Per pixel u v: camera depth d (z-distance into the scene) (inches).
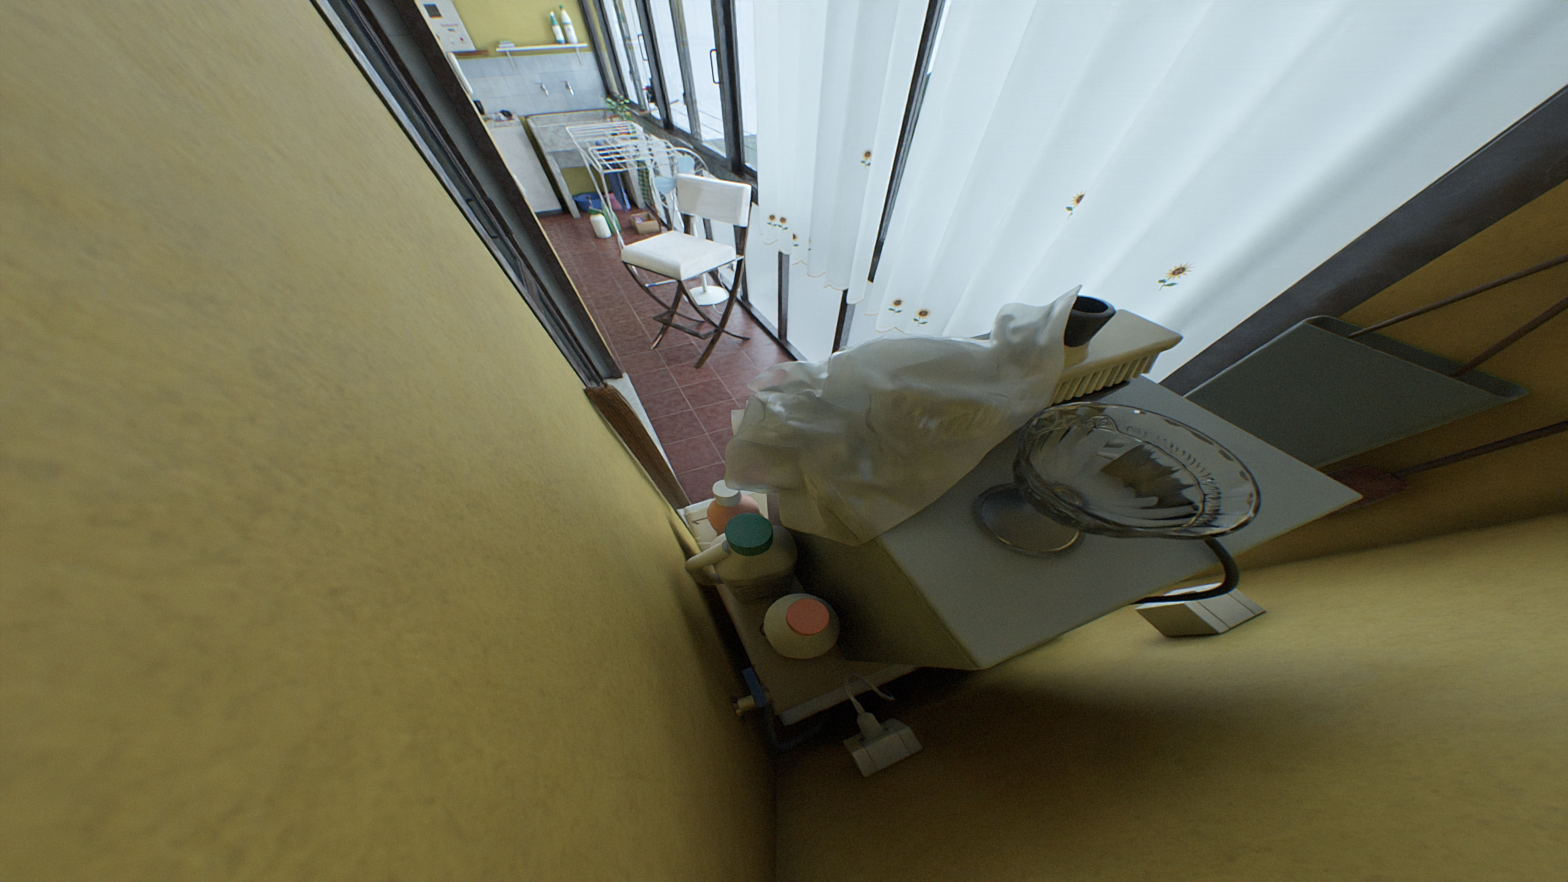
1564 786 6.33
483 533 6.11
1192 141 22.48
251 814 2.34
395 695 3.53
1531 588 12.11
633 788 6.74
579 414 18.47
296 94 7.13
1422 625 12.43
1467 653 10.33
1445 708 8.83
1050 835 9.72
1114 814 9.57
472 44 124.31
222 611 2.67
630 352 102.89
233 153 4.87
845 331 73.12
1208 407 24.26
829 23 38.10
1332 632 14.24
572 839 4.78
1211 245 23.73
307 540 3.45
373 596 3.79
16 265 2.51
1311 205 19.11
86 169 3.18
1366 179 17.13
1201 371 29.06
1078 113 24.89
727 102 74.10
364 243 6.90
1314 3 17.65
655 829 6.78
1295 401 20.90
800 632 13.47
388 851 2.91
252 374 3.70
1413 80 16.68
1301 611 17.13
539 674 5.74
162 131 4.04
